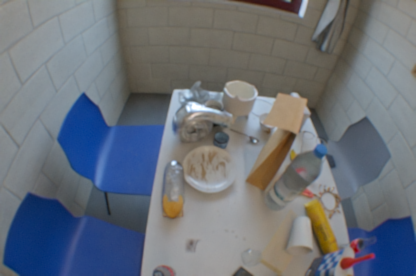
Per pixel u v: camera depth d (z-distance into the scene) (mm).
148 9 1397
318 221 527
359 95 1367
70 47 883
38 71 658
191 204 609
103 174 928
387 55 945
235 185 667
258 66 1832
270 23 1470
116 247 695
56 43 744
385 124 1046
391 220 587
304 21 1402
